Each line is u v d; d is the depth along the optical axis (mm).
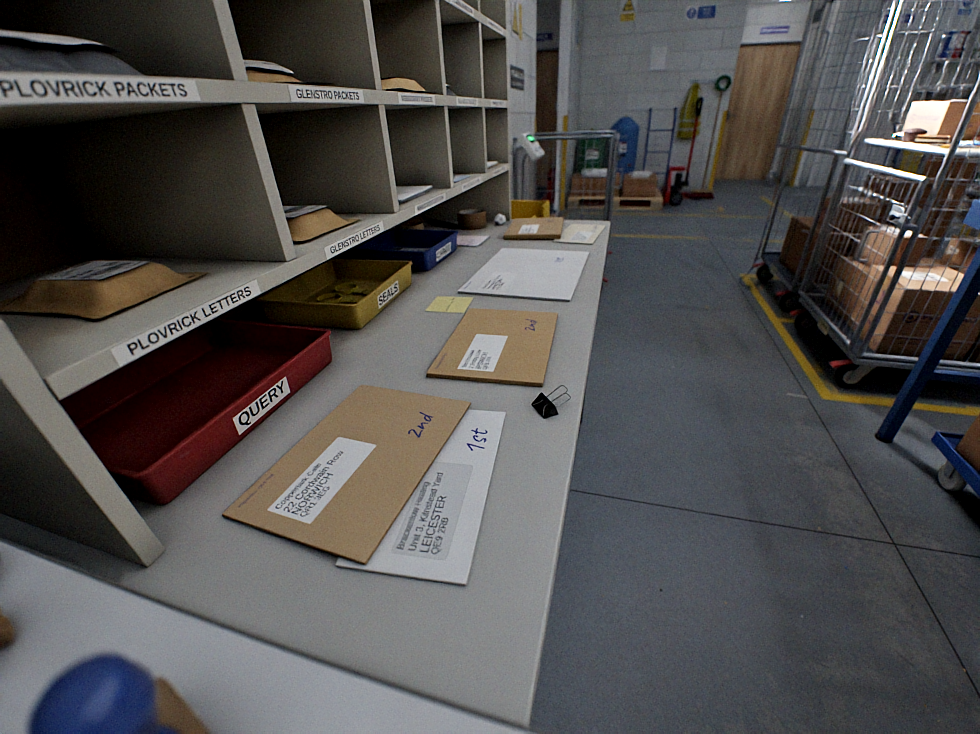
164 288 394
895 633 975
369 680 180
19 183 457
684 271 3262
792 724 840
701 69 5367
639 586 1121
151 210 471
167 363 608
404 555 339
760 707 870
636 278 3168
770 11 5977
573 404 510
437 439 454
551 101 6682
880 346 1720
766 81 6474
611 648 992
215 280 414
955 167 1965
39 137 460
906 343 1639
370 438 462
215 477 428
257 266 449
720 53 5226
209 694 175
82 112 316
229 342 673
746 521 1279
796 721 844
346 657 277
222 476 429
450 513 374
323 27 554
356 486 402
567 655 984
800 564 1147
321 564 338
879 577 1098
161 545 349
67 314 348
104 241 519
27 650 191
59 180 486
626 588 1118
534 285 850
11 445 289
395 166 889
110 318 341
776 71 6375
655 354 2180
